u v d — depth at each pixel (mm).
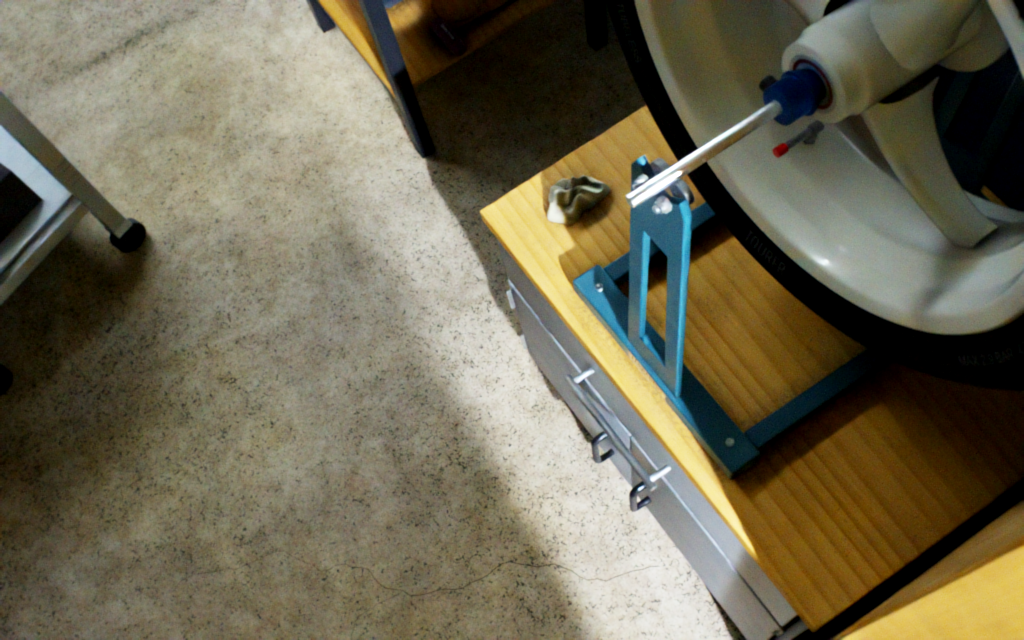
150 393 1779
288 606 1573
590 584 1513
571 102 1909
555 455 1609
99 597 1629
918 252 813
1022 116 1107
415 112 1780
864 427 1034
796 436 1041
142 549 1654
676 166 708
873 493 1004
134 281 1890
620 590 1502
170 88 2089
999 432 1010
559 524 1560
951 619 537
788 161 915
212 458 1705
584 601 1504
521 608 1514
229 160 1981
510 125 1909
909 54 679
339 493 1641
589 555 1532
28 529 1702
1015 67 1071
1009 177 1191
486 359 1703
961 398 1031
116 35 2183
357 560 1587
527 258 1185
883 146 780
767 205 924
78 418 1781
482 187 1857
